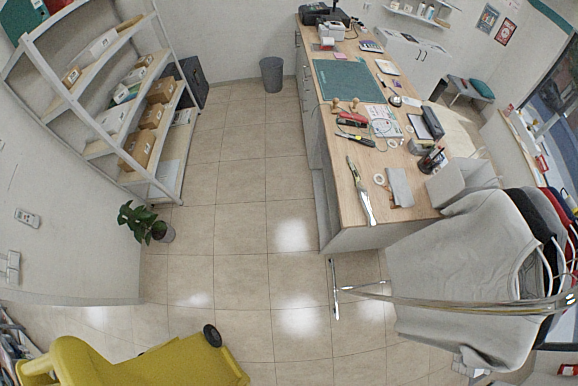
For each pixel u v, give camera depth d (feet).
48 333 3.349
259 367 4.091
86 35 1.898
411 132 2.827
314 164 5.490
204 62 6.411
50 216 1.994
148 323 4.354
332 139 2.754
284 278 4.977
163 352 2.295
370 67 3.527
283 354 4.243
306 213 5.605
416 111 3.058
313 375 4.007
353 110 2.911
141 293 4.556
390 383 3.771
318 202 5.341
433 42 5.218
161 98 4.789
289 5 4.619
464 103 7.885
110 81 3.295
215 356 3.589
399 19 4.750
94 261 3.078
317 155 5.084
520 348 0.510
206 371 2.893
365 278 4.949
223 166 6.160
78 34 1.654
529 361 2.815
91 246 3.061
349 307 4.684
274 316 4.620
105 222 3.618
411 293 2.124
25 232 1.356
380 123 2.831
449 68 6.366
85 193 2.995
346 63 3.523
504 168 5.891
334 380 3.930
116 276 3.724
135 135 4.042
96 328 4.022
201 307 4.647
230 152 6.351
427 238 1.905
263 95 7.367
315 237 5.364
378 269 5.026
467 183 2.385
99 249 3.305
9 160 0.968
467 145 6.713
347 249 4.704
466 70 6.165
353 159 2.636
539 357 2.422
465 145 6.703
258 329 4.487
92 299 2.722
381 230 2.897
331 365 4.107
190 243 5.276
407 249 2.335
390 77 3.423
